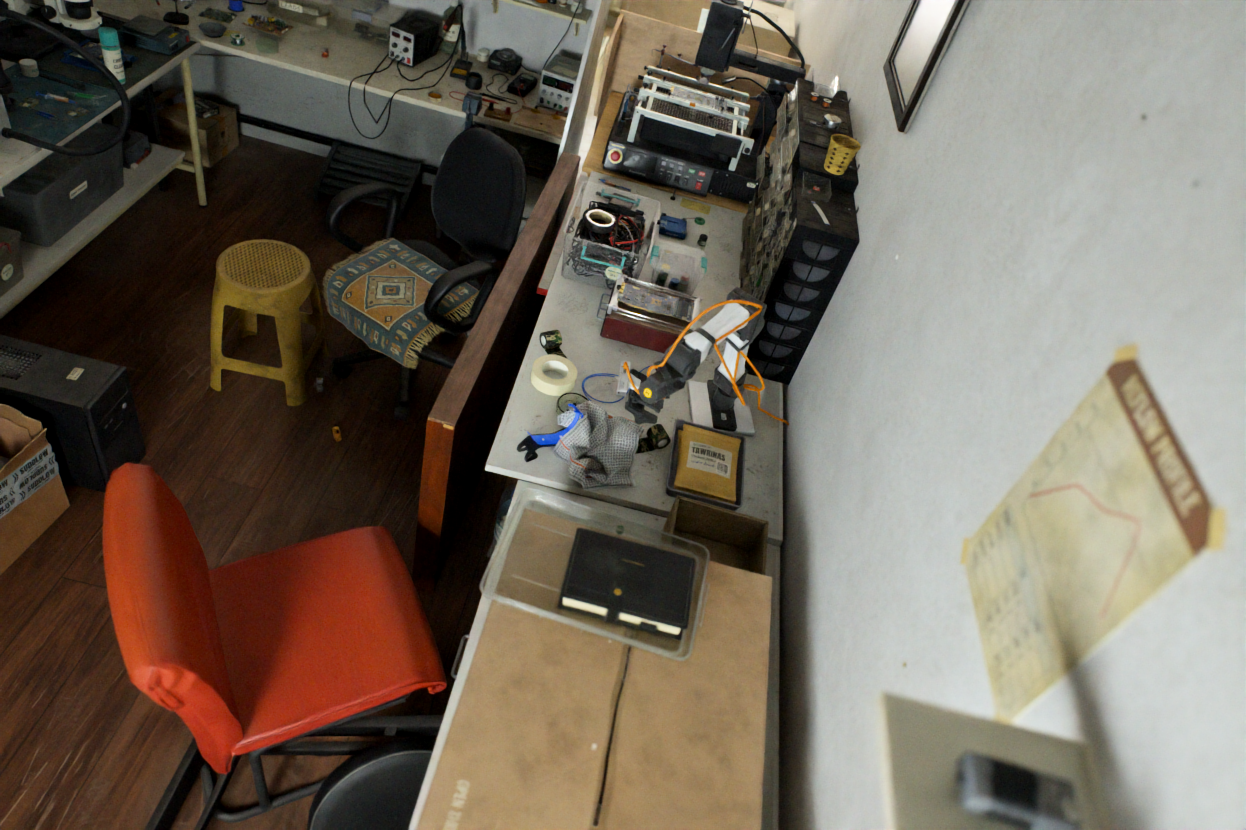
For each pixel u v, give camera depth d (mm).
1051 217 1313
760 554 2076
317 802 1965
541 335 2556
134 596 1585
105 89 3020
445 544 2694
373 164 4199
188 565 1827
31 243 3055
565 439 2279
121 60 3024
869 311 2092
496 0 3719
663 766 1516
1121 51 1238
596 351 2611
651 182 3438
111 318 3261
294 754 2113
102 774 2156
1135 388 1001
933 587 1377
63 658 2334
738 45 3778
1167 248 1015
